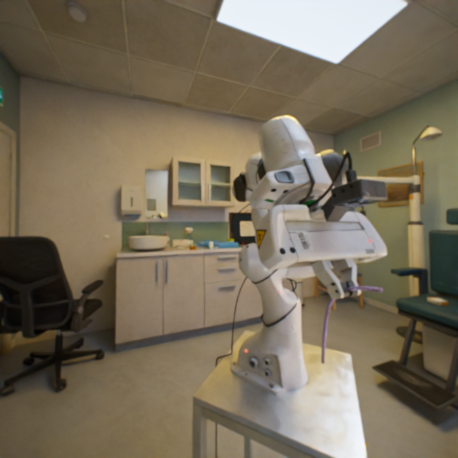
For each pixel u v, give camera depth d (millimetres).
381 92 2497
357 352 1971
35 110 2250
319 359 699
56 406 1424
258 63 2029
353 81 2297
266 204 332
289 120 374
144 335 2035
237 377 619
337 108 2838
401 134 2761
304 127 3400
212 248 2329
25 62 2040
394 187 2827
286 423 480
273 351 592
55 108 2311
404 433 1230
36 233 2227
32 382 1642
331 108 2831
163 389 1544
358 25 1631
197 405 547
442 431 1237
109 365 1811
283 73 2165
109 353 1976
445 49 1902
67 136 2342
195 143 2850
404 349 1627
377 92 2496
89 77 2227
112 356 1931
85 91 2413
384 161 2948
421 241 2223
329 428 470
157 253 2075
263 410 512
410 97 2607
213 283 2290
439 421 1302
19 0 1477
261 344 619
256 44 1816
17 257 1461
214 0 1466
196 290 2223
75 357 1811
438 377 1632
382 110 2893
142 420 1310
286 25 1620
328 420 488
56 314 1601
